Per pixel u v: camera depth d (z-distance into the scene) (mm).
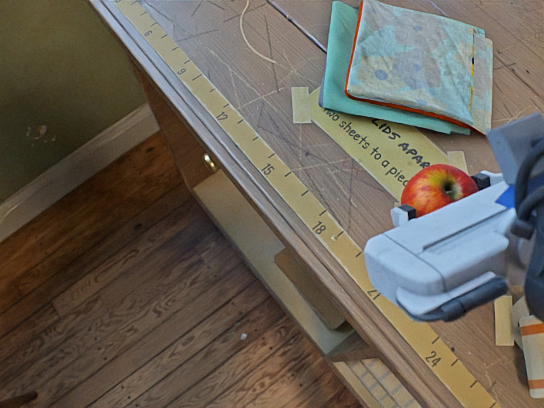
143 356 1213
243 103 459
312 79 470
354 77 440
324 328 1137
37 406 1149
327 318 1102
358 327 380
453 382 346
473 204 308
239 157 433
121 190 1421
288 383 1182
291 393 1171
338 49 466
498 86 466
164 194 1414
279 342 1228
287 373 1193
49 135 1187
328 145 438
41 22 905
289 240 405
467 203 312
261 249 1226
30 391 1166
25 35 901
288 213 410
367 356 597
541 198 208
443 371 350
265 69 476
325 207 412
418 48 464
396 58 459
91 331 1240
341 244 396
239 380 1187
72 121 1211
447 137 440
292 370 1197
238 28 501
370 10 483
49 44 965
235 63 480
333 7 491
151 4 520
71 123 1214
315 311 1127
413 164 427
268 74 473
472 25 503
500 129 243
